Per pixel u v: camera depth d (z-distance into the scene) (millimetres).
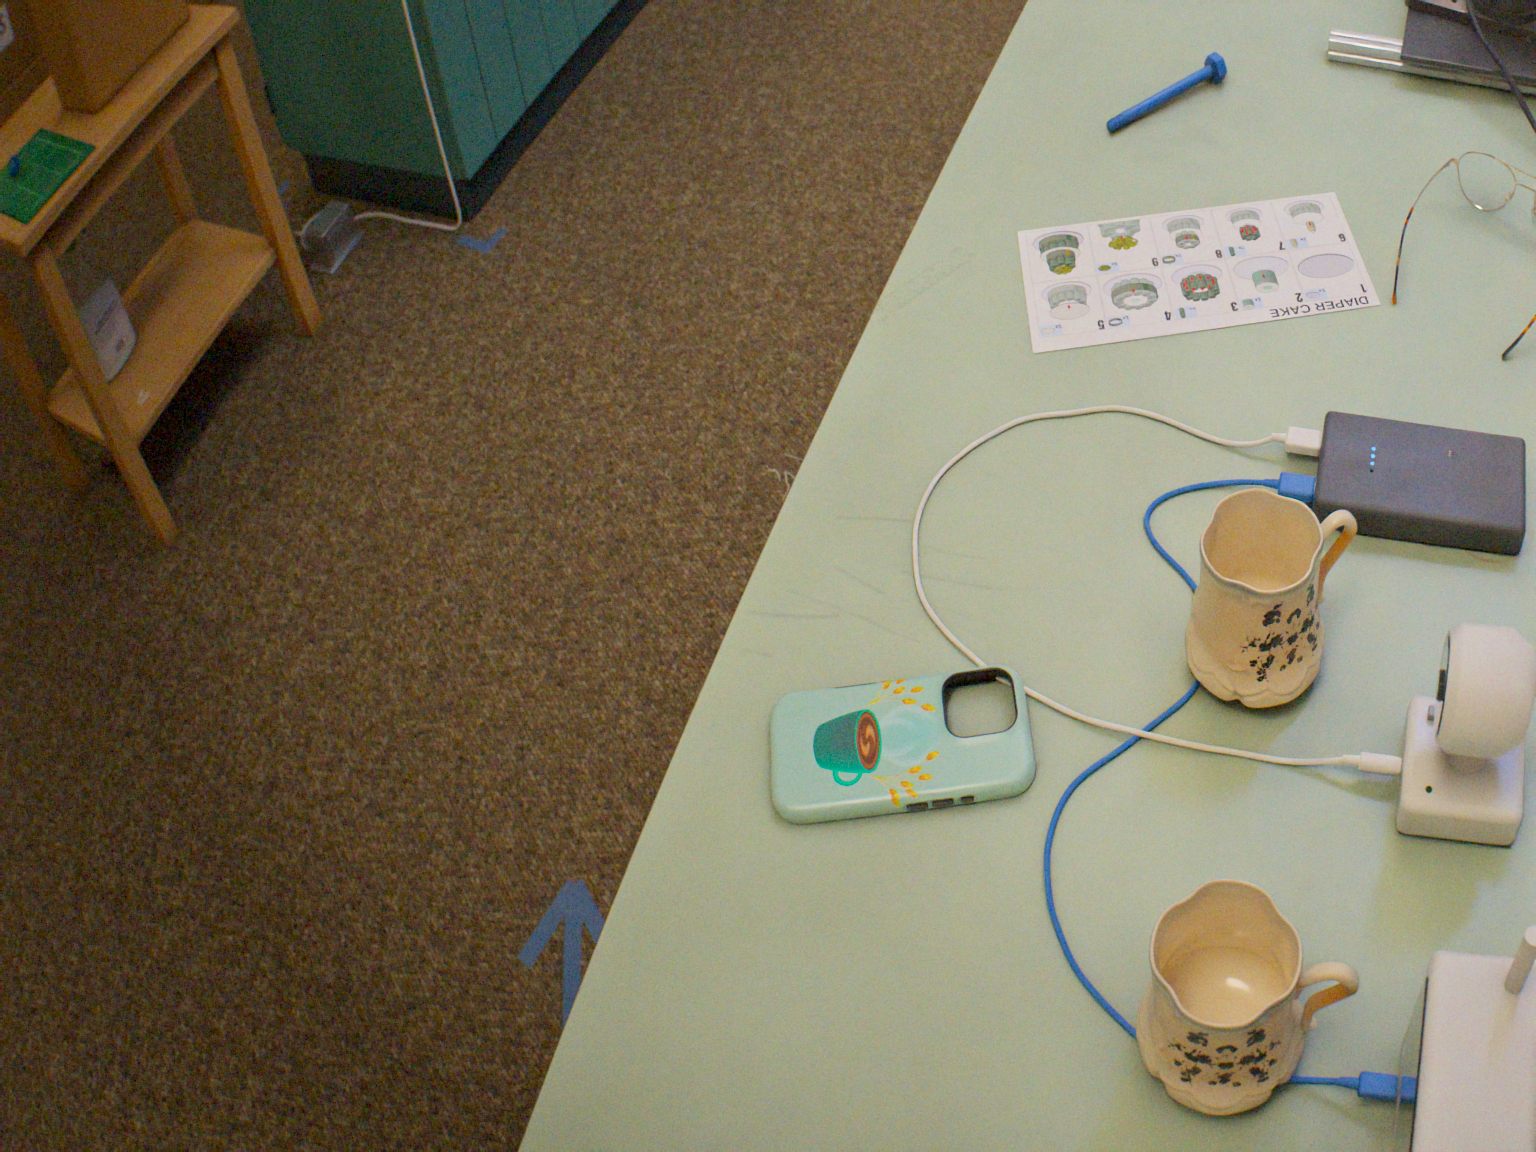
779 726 723
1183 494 883
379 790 1418
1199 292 1029
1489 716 642
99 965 1104
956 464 896
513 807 1438
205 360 1966
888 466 892
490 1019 1224
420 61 2098
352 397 1935
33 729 1329
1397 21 1333
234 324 2043
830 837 686
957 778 708
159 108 1591
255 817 1343
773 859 672
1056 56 1270
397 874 1336
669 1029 589
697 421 1952
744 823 687
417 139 2201
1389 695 770
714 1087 569
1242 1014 612
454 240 2248
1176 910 572
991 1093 585
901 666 775
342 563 1681
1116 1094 588
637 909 638
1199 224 1089
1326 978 551
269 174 1880
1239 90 1234
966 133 1176
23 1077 932
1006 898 667
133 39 1573
